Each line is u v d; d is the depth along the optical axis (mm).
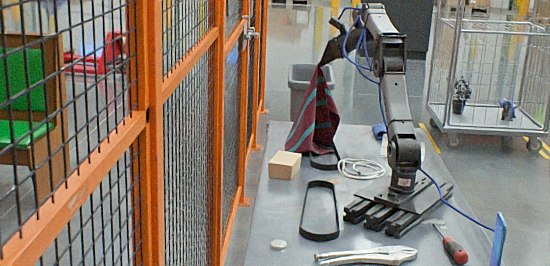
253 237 1542
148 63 1274
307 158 2090
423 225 1644
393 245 1532
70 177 928
